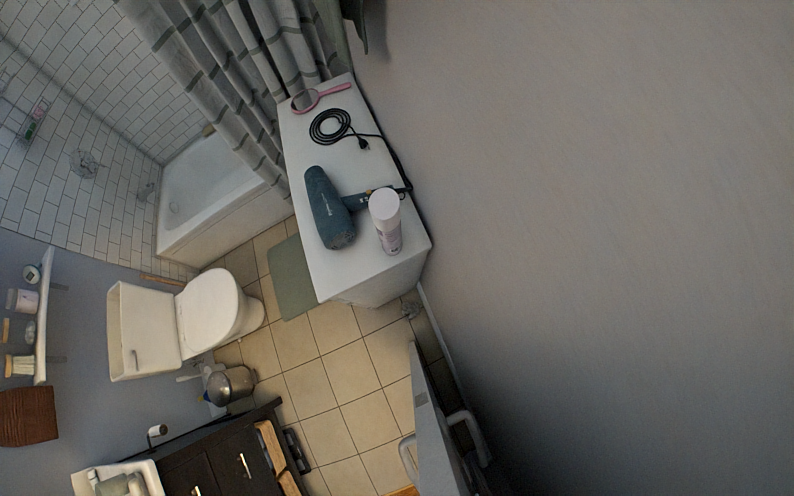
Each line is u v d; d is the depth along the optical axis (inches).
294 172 22.85
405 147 19.11
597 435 5.82
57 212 14.29
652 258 3.15
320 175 19.87
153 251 37.75
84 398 12.86
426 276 35.26
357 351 48.74
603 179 3.88
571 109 3.99
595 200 4.30
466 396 40.96
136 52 21.77
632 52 2.17
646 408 3.61
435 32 7.51
